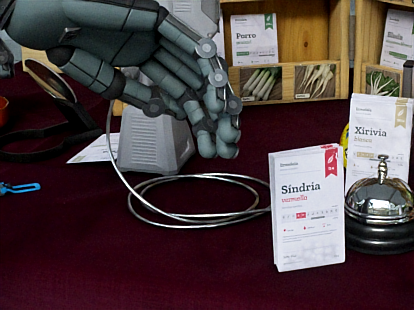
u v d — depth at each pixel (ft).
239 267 2.963
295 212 2.891
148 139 3.698
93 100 4.726
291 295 2.782
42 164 3.877
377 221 3.011
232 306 2.801
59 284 2.985
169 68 2.430
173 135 3.701
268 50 4.595
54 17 2.201
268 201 3.459
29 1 2.177
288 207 2.882
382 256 3.004
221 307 2.811
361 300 2.736
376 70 4.473
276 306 2.762
